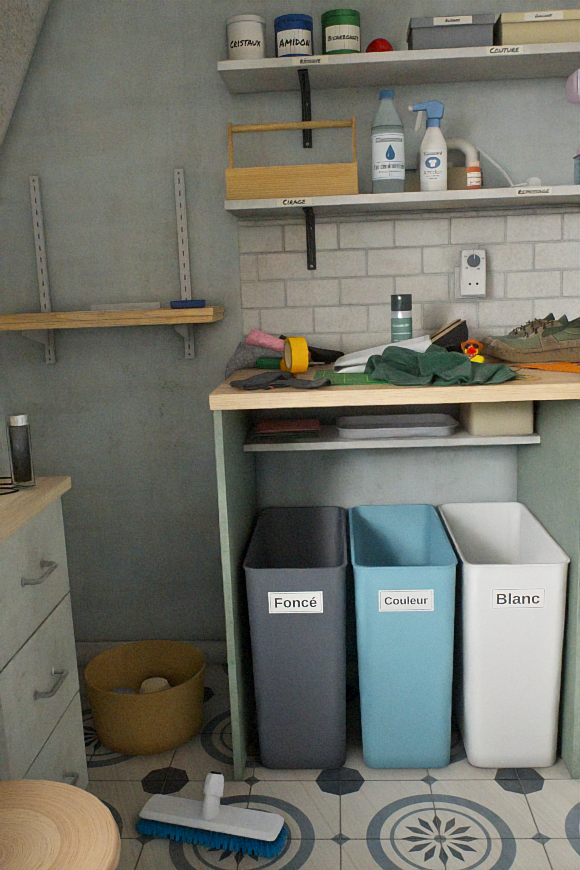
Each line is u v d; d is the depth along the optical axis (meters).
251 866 1.603
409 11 2.119
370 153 2.191
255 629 1.851
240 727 1.879
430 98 2.156
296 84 2.105
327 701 1.875
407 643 1.835
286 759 1.913
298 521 2.305
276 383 1.743
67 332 2.326
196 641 2.473
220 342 2.307
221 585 2.443
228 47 1.992
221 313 2.252
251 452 2.281
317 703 1.878
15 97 2.198
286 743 1.904
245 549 2.076
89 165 2.236
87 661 2.501
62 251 2.284
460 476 2.342
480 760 1.887
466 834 1.670
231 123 2.195
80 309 2.311
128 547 2.436
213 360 2.318
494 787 1.821
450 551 1.883
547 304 2.237
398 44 2.136
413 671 1.848
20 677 1.433
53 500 1.568
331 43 1.954
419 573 1.799
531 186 1.993
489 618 1.812
